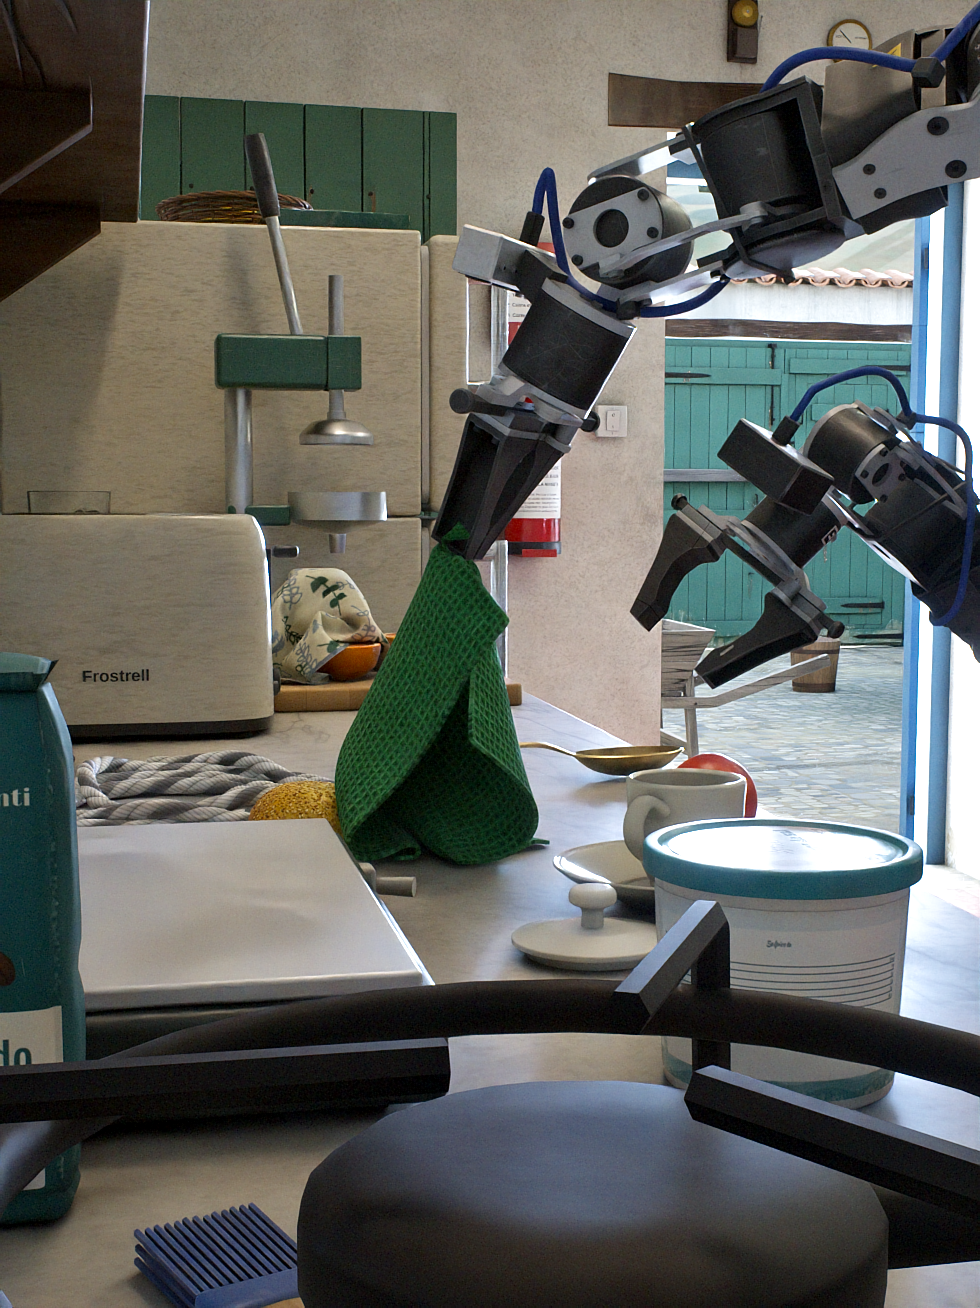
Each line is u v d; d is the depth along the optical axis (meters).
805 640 1.248
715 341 12.303
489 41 4.429
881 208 0.859
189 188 4.026
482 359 4.503
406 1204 0.308
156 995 0.565
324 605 1.777
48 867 0.486
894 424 1.261
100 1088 0.302
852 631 12.656
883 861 0.593
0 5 1.191
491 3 4.420
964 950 0.805
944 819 5.250
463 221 4.458
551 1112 0.354
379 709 0.994
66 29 1.253
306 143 4.082
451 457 2.302
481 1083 0.621
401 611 2.308
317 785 1.035
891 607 12.734
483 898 0.905
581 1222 0.301
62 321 2.180
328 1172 0.328
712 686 1.264
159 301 2.203
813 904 0.573
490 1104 0.359
